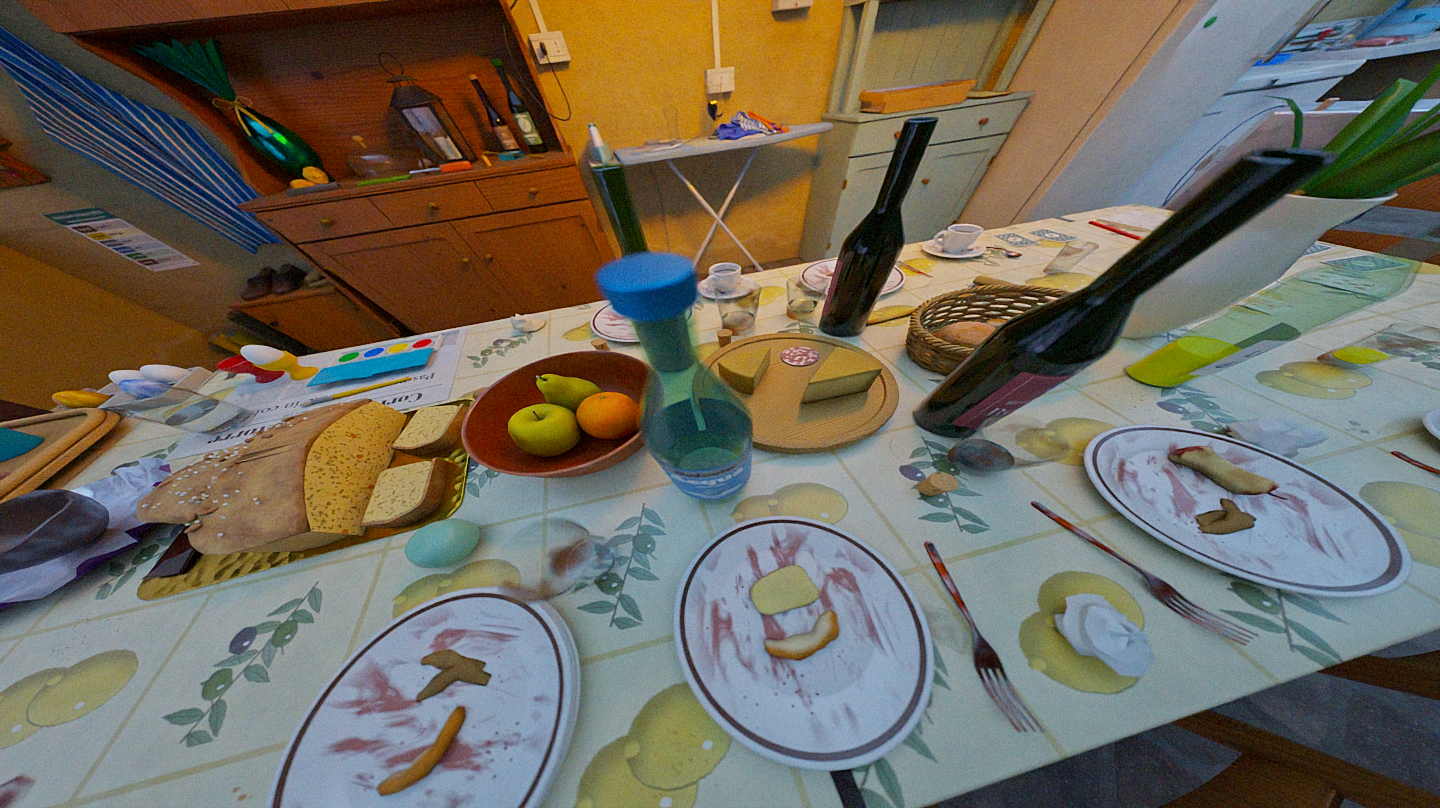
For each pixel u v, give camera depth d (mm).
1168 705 213
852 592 267
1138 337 451
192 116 1157
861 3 1239
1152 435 335
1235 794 273
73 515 343
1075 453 342
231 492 307
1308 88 1507
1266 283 354
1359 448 320
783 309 587
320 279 1565
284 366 535
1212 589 253
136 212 1338
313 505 314
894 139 1501
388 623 262
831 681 231
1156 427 338
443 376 534
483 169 1190
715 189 1785
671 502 344
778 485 347
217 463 332
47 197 1245
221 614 305
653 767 214
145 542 366
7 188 1203
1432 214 1950
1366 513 267
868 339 506
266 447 336
